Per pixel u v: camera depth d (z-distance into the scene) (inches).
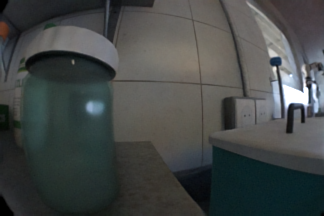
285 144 2.84
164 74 10.19
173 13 11.06
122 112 9.04
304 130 3.44
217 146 5.71
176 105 10.25
